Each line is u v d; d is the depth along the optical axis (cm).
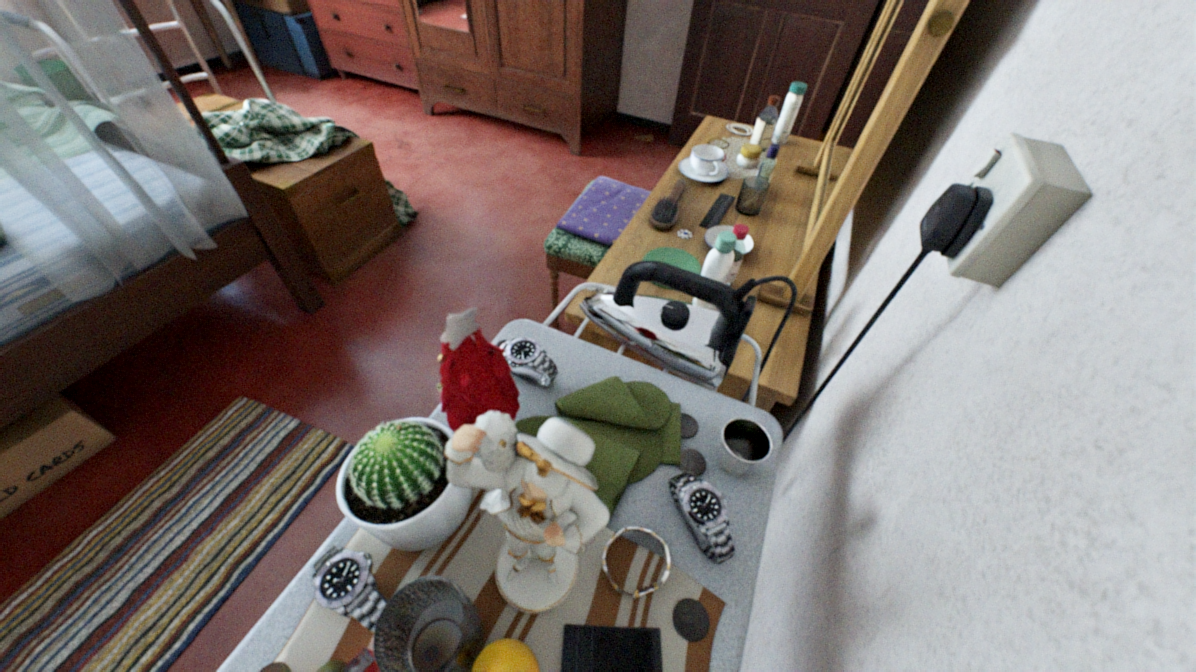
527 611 36.9
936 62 78.0
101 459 131.9
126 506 123.0
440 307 181.5
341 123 287.2
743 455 47.6
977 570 26.8
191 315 171.4
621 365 55.5
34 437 119.0
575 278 198.0
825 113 242.6
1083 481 22.2
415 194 236.3
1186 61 25.6
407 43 287.5
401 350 165.5
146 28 105.5
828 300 91.0
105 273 117.0
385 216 197.7
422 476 34.1
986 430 30.5
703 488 40.5
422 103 297.8
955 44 70.9
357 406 148.6
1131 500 19.7
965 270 35.3
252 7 312.7
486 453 22.0
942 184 54.6
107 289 113.2
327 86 325.8
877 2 216.4
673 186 113.5
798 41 226.8
